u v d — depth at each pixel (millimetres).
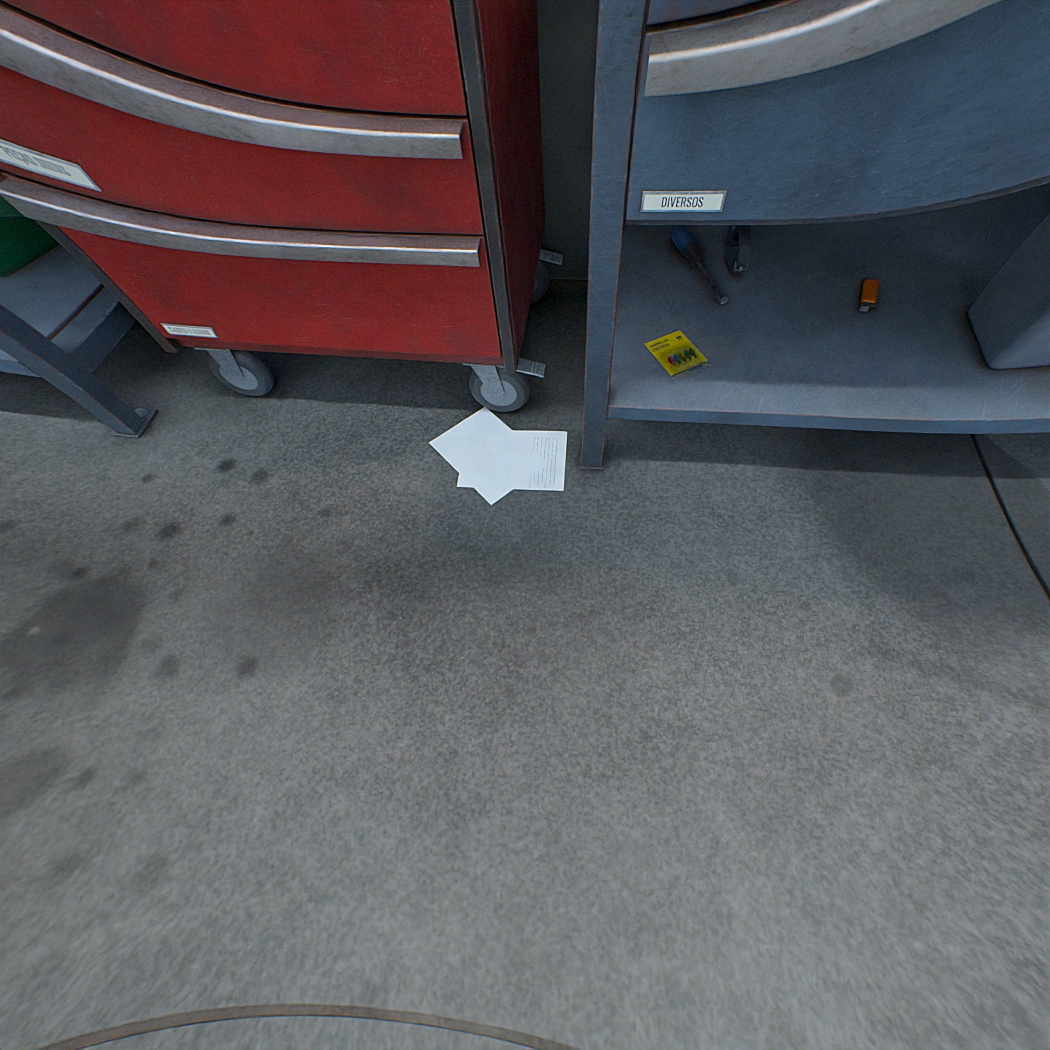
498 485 1045
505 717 819
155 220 822
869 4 485
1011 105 559
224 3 636
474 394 1101
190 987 697
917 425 863
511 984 665
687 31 511
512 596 922
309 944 698
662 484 1027
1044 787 756
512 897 705
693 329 990
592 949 676
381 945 691
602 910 693
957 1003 665
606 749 789
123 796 800
